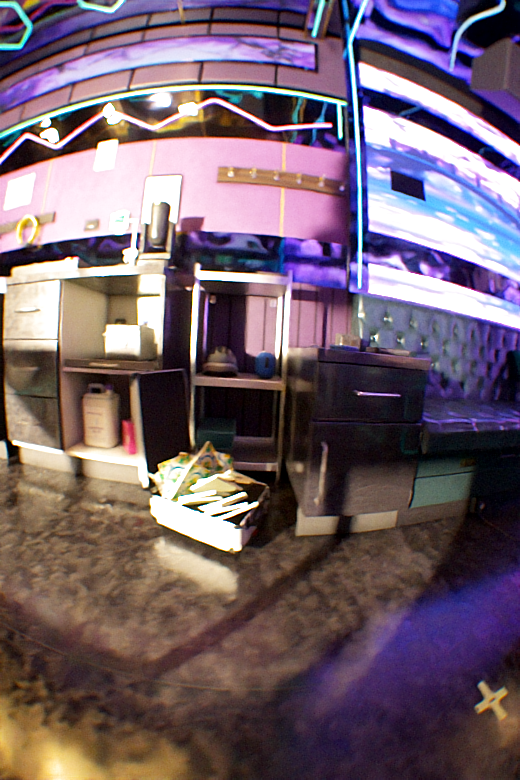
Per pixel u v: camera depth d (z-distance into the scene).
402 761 0.243
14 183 1.391
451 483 0.957
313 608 0.645
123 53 1.300
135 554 0.780
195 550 0.852
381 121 1.536
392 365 0.850
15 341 1.053
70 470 1.208
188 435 1.211
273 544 0.922
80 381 1.292
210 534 0.840
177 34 1.322
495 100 1.140
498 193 1.637
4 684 0.256
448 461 0.945
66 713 0.273
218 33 1.346
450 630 0.501
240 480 1.003
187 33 1.327
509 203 1.651
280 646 0.529
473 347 1.576
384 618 0.588
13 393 1.079
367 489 0.901
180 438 1.187
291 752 0.294
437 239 1.653
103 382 1.561
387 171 1.582
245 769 0.263
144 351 1.227
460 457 0.948
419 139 1.562
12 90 1.217
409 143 1.563
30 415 1.097
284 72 1.423
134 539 0.851
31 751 0.175
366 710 0.359
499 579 0.616
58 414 1.109
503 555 0.717
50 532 0.760
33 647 0.368
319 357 0.832
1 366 1.121
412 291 1.681
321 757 0.281
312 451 0.872
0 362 1.111
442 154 1.582
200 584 0.708
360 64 1.468
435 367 1.574
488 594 0.574
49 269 1.050
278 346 1.631
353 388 0.859
